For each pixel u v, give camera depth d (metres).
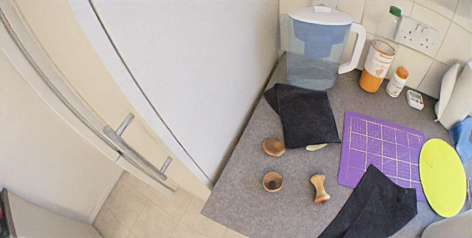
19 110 0.577
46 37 0.212
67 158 0.952
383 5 0.352
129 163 0.826
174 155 0.290
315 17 0.355
